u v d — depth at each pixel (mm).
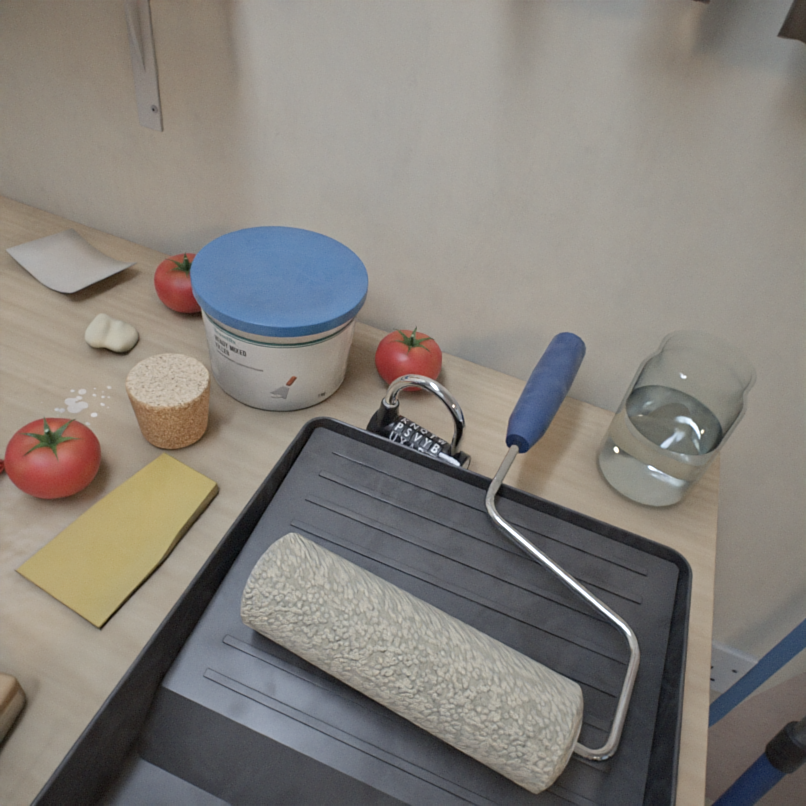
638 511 537
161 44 576
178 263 612
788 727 689
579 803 349
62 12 591
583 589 401
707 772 971
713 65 442
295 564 358
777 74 432
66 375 558
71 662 396
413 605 355
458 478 466
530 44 473
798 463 604
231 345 514
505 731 322
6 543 444
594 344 604
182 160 643
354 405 578
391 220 601
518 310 611
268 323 485
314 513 440
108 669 396
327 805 348
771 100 442
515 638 400
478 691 328
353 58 524
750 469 627
